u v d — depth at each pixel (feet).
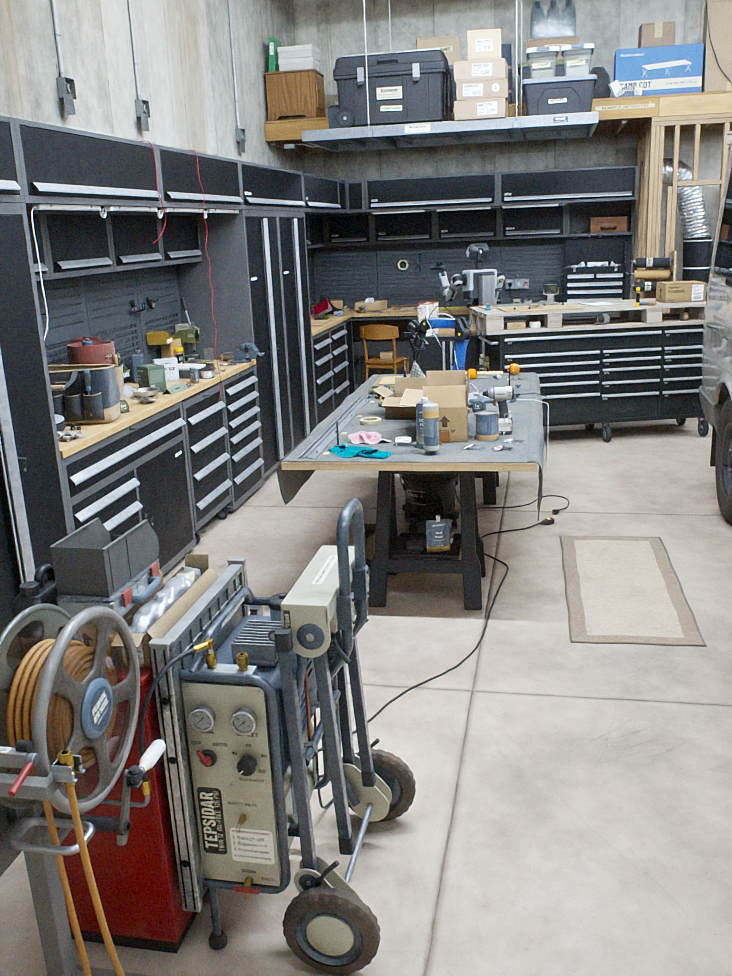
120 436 14.315
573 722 10.935
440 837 8.981
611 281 28.962
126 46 18.416
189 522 17.159
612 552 16.383
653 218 25.966
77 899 7.636
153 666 6.810
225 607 8.023
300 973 7.389
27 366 11.716
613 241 29.529
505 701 11.490
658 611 13.852
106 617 6.142
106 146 13.688
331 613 6.981
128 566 7.248
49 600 6.987
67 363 15.871
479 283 27.751
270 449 22.114
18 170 11.415
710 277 19.462
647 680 11.843
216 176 18.238
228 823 7.295
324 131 23.314
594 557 16.182
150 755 6.472
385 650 13.028
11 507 11.416
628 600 14.301
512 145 30.095
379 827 9.174
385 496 14.418
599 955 7.429
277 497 20.773
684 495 19.577
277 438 22.583
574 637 13.121
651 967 7.280
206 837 7.383
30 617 5.977
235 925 7.940
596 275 28.941
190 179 16.923
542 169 30.126
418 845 8.878
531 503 19.471
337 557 7.076
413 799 9.157
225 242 20.124
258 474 21.226
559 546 16.860
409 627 13.741
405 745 10.614
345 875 7.894
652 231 26.073
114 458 13.998
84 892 7.596
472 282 27.818
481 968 7.357
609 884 8.229
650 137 25.540
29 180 11.672
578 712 11.152
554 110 22.281
